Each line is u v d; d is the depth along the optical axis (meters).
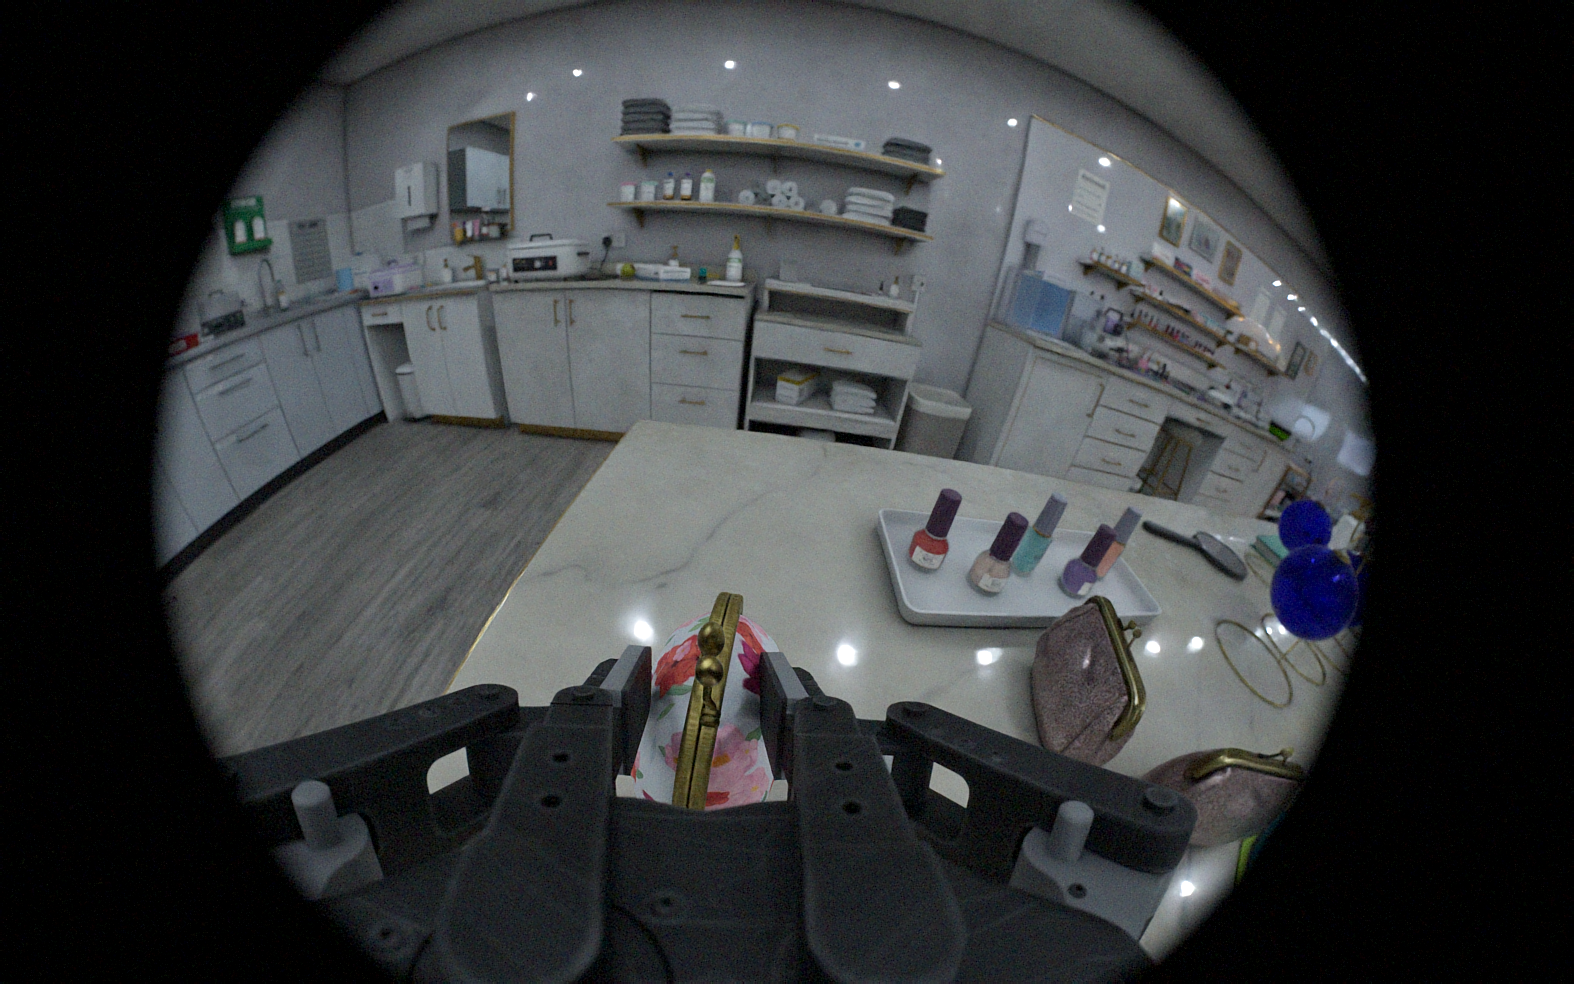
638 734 0.088
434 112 1.355
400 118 1.329
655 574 0.300
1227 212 1.289
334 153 1.286
